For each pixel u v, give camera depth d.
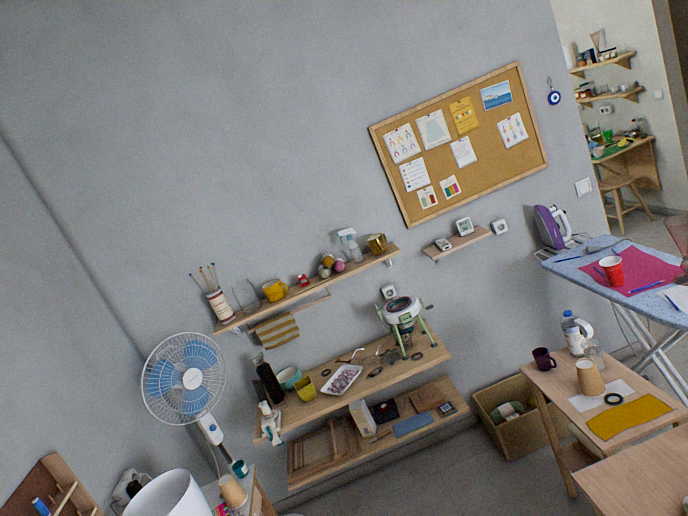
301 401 2.193
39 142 2.030
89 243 2.164
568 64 4.209
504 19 2.113
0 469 1.313
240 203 2.194
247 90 2.070
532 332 2.549
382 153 2.189
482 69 2.159
